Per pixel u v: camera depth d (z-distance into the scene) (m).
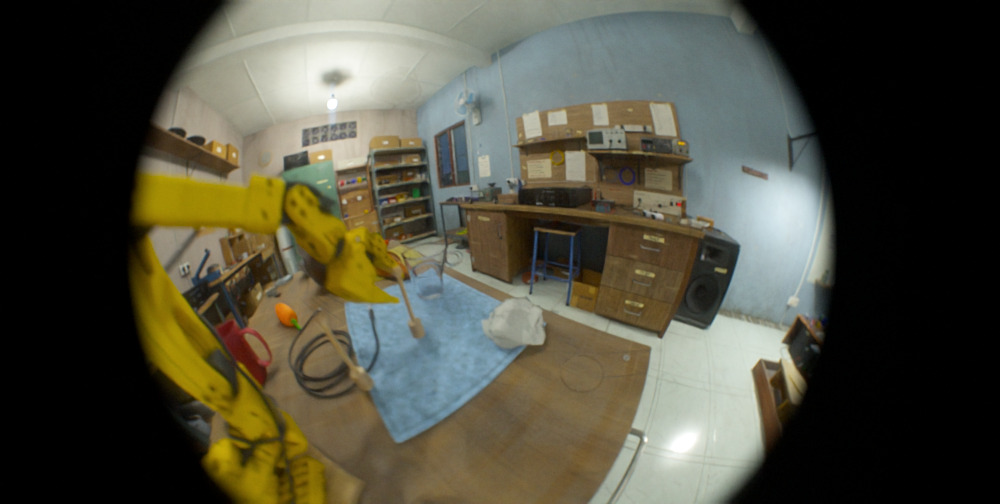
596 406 0.112
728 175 0.437
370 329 0.247
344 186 2.899
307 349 0.181
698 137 0.586
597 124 1.313
